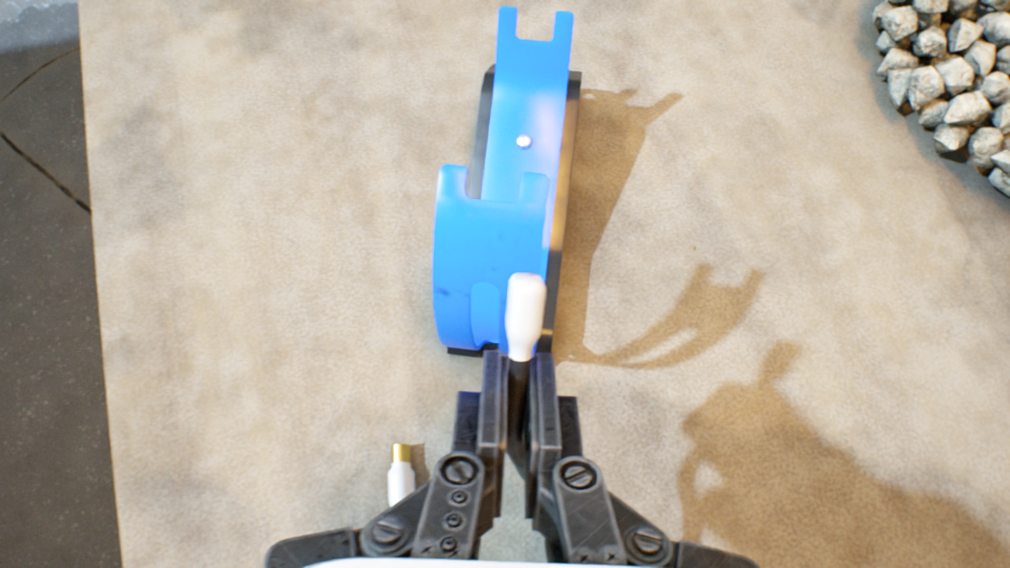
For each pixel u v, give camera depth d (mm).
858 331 317
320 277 334
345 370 314
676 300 326
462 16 403
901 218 342
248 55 393
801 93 375
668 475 292
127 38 401
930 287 326
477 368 313
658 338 318
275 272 335
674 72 382
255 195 354
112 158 365
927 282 327
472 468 161
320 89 382
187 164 363
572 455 171
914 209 344
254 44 397
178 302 330
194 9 410
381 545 144
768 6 402
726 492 289
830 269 331
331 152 364
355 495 291
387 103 377
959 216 342
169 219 349
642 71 383
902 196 347
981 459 292
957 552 277
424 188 354
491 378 183
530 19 401
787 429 299
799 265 332
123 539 285
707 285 328
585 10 403
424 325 323
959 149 358
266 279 334
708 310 323
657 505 287
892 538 280
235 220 348
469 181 355
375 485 293
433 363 315
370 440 301
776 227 341
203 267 337
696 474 292
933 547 278
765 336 317
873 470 291
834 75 380
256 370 315
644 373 311
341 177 357
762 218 343
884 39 371
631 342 317
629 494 289
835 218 342
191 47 397
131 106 380
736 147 361
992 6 354
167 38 400
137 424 305
